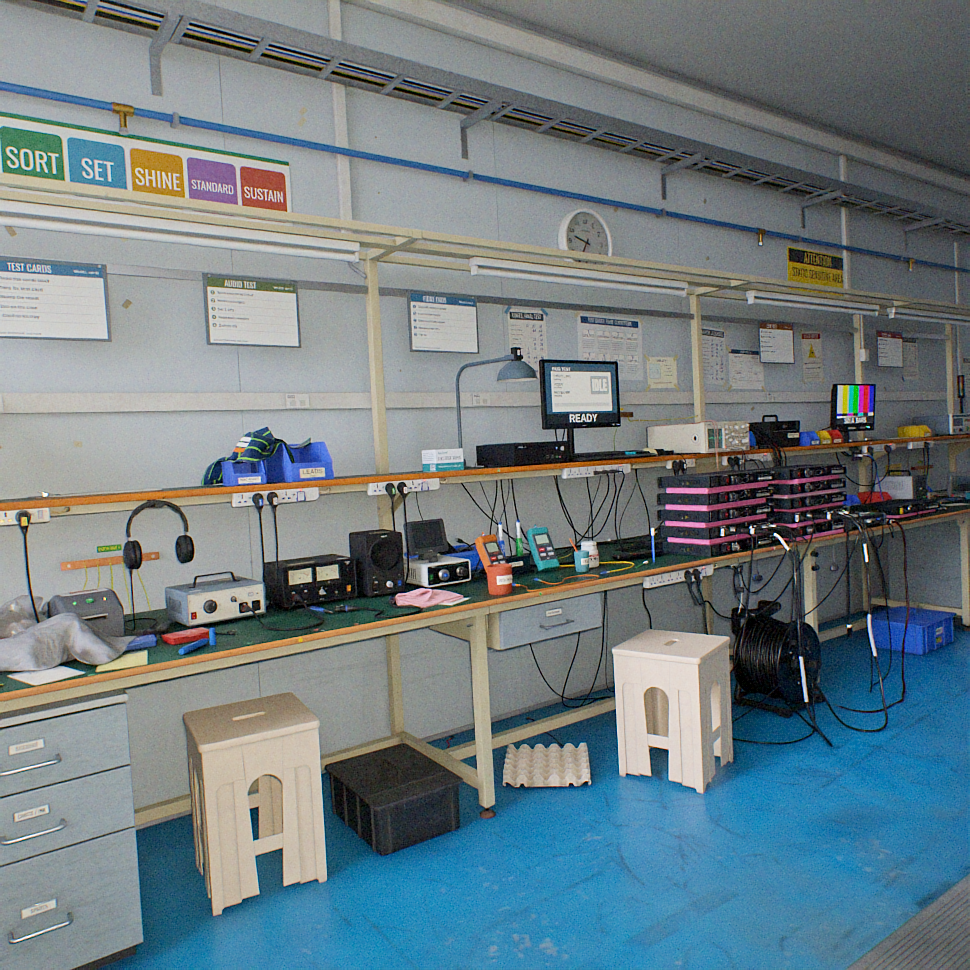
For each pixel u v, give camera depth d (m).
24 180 1.937
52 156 2.356
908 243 5.320
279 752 2.074
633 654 2.646
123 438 2.474
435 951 1.810
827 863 2.091
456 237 2.675
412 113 3.080
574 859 2.179
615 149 3.634
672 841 2.248
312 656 2.841
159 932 1.940
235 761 2.020
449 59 3.180
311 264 2.838
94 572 2.427
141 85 2.504
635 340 3.799
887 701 3.304
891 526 3.684
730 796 2.509
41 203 2.060
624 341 3.755
